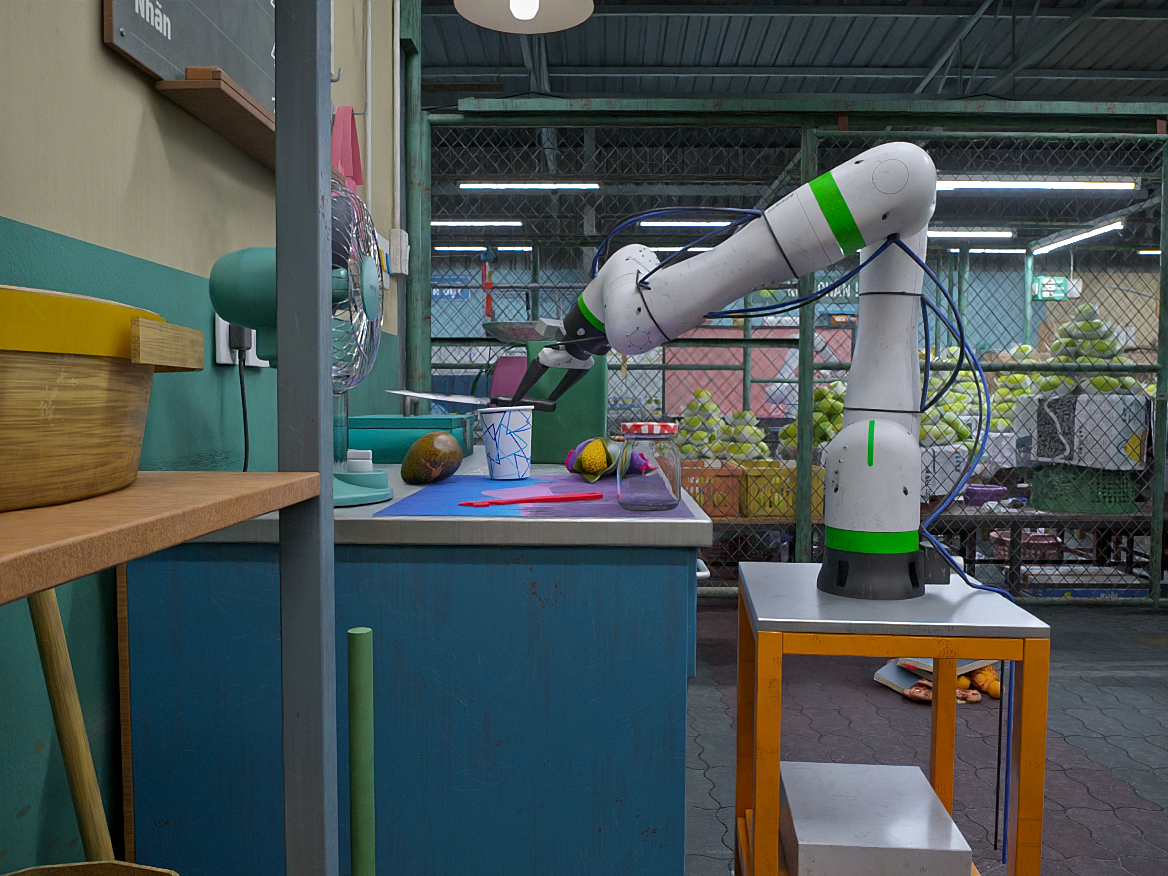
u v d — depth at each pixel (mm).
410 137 2580
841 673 3091
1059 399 4080
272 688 1012
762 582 1409
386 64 2388
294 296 611
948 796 1539
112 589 1055
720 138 11719
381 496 1119
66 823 960
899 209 1284
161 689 1014
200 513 430
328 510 633
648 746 1009
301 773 627
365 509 1060
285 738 626
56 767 943
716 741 2475
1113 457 3989
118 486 479
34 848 904
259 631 1009
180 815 1021
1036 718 1146
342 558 1004
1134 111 3782
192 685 1013
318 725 625
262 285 1088
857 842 1249
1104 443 3992
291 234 608
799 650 1175
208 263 1315
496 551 1000
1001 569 4867
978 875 1380
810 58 9576
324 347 622
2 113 853
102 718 1033
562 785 1012
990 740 2479
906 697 2841
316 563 619
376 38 2279
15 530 342
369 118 2150
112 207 1052
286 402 614
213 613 1009
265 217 1537
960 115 3838
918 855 1233
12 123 868
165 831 1023
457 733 1011
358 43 2111
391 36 2441
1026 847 1155
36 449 401
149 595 1009
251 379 1478
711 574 4740
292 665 623
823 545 4051
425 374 3946
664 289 1401
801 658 3270
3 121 854
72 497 430
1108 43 9096
